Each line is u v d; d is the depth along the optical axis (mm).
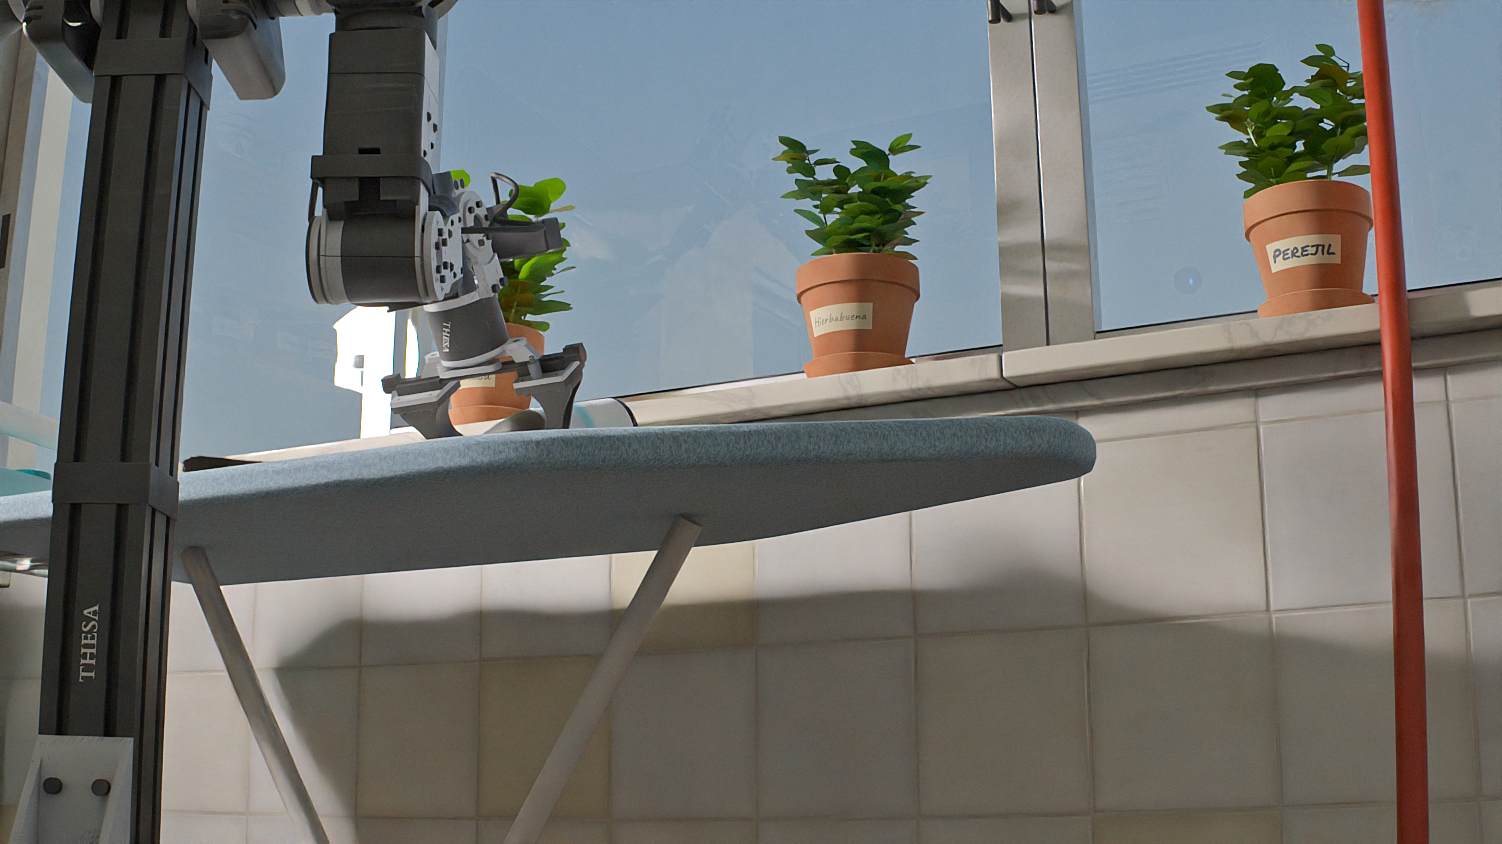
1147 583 1383
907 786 1442
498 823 1624
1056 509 1431
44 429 1662
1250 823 1304
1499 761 1228
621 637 1336
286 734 1767
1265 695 1320
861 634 1490
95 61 1094
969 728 1428
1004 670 1424
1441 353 1294
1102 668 1385
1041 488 1441
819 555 1524
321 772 1736
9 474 1588
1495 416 1279
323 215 1090
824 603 1512
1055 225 1566
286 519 1359
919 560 1479
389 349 1906
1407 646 1165
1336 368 1331
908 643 1468
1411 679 1156
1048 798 1384
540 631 1645
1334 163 1389
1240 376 1366
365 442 1728
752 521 1371
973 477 1203
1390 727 1270
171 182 1077
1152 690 1363
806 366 1536
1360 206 1341
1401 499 1205
